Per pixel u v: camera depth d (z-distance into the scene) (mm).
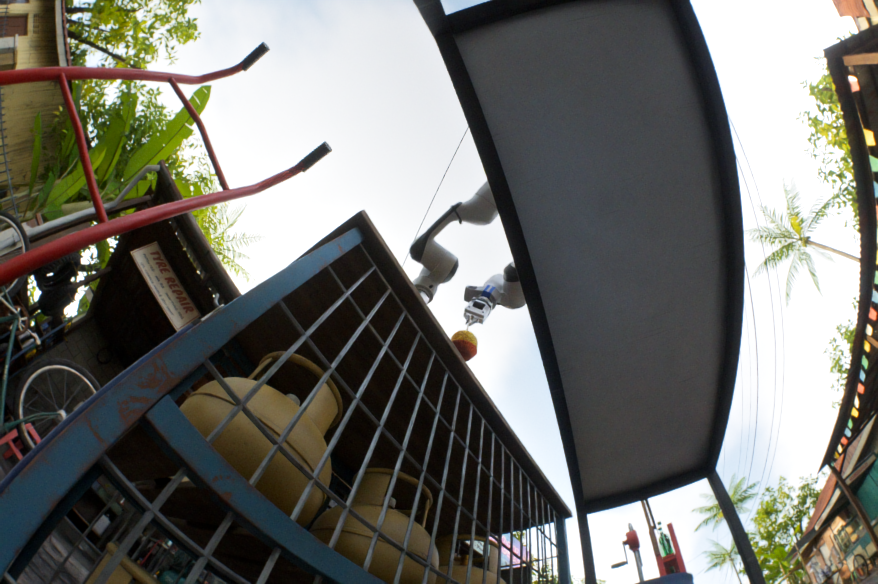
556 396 518
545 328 474
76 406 2624
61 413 827
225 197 544
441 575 320
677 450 569
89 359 3135
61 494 71
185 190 3567
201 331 225
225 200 548
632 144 382
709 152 361
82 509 1936
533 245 456
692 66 320
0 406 485
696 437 551
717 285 430
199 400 342
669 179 389
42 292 1610
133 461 247
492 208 1068
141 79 403
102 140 3102
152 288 2385
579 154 400
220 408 335
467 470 768
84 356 3063
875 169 1040
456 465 765
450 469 775
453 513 862
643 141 377
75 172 2304
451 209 1083
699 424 537
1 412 479
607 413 549
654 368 501
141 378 161
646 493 606
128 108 2735
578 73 359
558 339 505
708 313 450
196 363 209
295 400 528
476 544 3908
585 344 502
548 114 386
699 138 358
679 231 413
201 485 171
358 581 220
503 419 695
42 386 2171
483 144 392
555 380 506
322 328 659
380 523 298
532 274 446
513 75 373
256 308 292
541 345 486
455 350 642
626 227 425
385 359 664
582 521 617
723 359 476
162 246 2686
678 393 514
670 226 413
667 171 385
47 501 60
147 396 160
